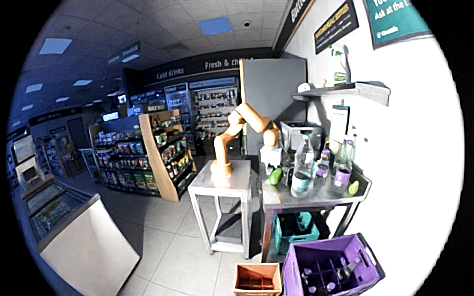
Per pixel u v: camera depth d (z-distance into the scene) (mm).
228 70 3455
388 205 390
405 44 198
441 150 143
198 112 3786
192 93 3414
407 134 307
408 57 212
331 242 551
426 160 214
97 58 1858
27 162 535
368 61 452
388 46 292
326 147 1047
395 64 293
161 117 1949
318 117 1167
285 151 1235
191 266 992
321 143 1139
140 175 1865
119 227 1334
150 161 1695
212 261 1050
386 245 337
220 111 3763
